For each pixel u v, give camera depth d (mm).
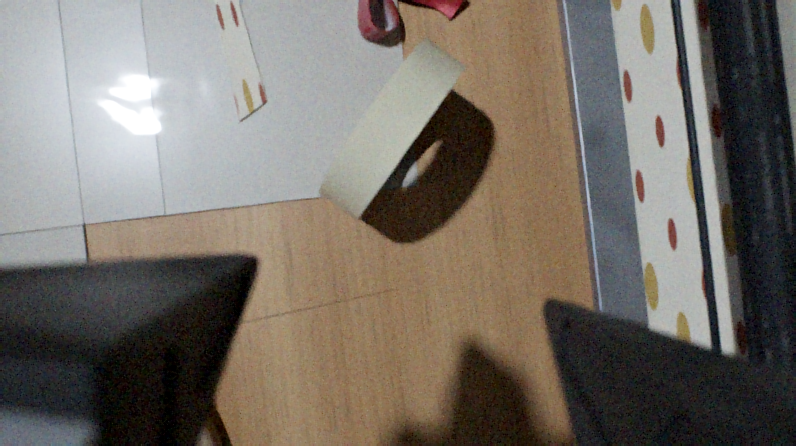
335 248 261
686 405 57
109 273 64
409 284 264
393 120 190
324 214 260
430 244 265
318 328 260
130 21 251
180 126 253
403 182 262
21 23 247
